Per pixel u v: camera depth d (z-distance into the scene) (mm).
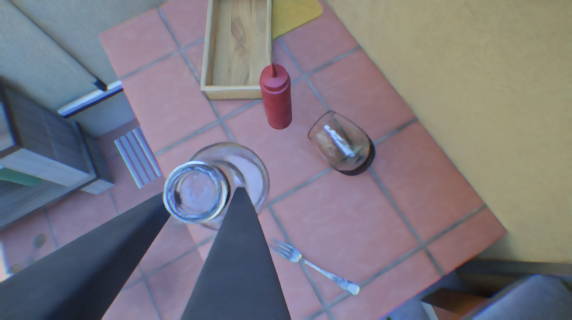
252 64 724
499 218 608
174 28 781
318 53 743
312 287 584
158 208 131
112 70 1275
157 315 1309
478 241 598
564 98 383
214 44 743
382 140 669
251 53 733
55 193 1293
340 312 569
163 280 1352
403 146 663
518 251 607
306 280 588
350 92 708
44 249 1411
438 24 502
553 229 502
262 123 692
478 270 750
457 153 624
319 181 646
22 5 908
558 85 382
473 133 555
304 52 745
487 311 508
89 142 1469
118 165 1524
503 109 472
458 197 626
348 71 725
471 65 484
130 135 1564
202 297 75
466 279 867
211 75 714
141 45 769
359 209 625
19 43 994
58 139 1218
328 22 770
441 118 614
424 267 588
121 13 1086
